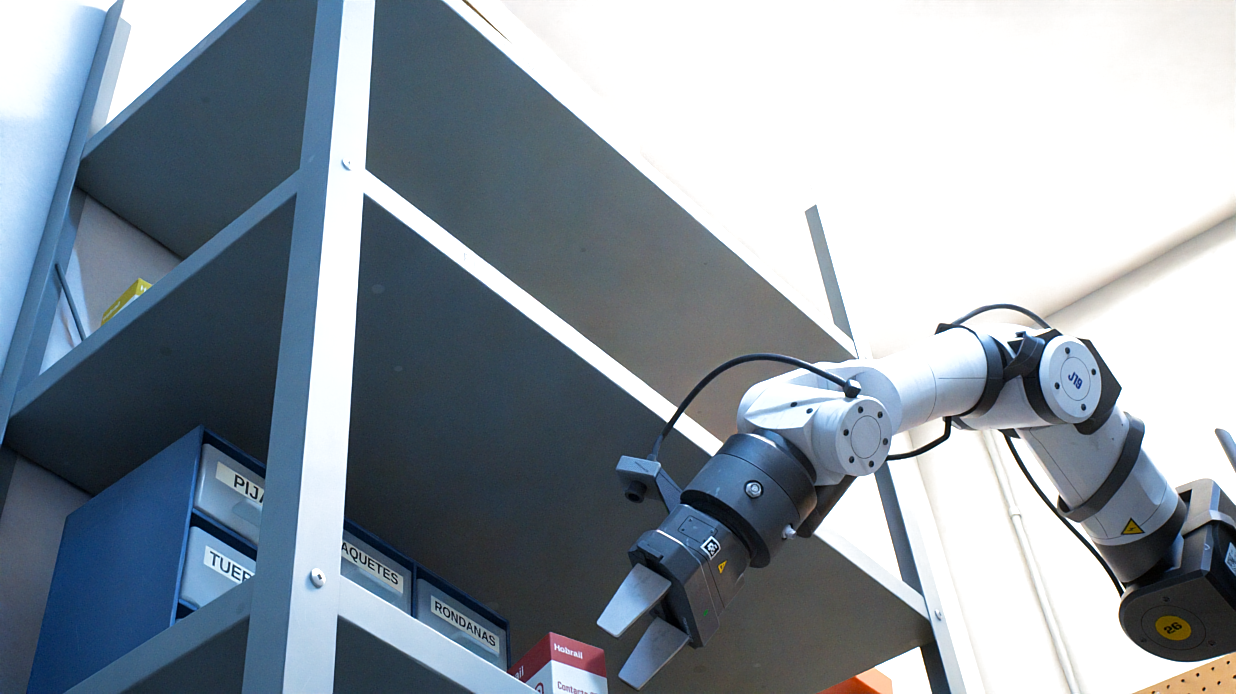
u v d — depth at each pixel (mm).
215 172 1643
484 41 1526
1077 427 1408
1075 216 2951
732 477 1231
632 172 1635
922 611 1550
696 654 1596
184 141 1615
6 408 1376
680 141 2842
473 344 1295
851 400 1242
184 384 1332
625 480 1311
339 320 1064
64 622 1175
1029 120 2800
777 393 1304
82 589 1184
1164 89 2750
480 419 1357
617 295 1756
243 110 1587
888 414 1326
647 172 1646
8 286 1510
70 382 1333
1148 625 1459
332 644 882
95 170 1643
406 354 1304
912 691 2545
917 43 2691
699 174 2894
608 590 1523
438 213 1677
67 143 1697
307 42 1530
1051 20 2656
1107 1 2629
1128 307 3002
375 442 1380
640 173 1636
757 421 1287
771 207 2946
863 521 2784
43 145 1665
